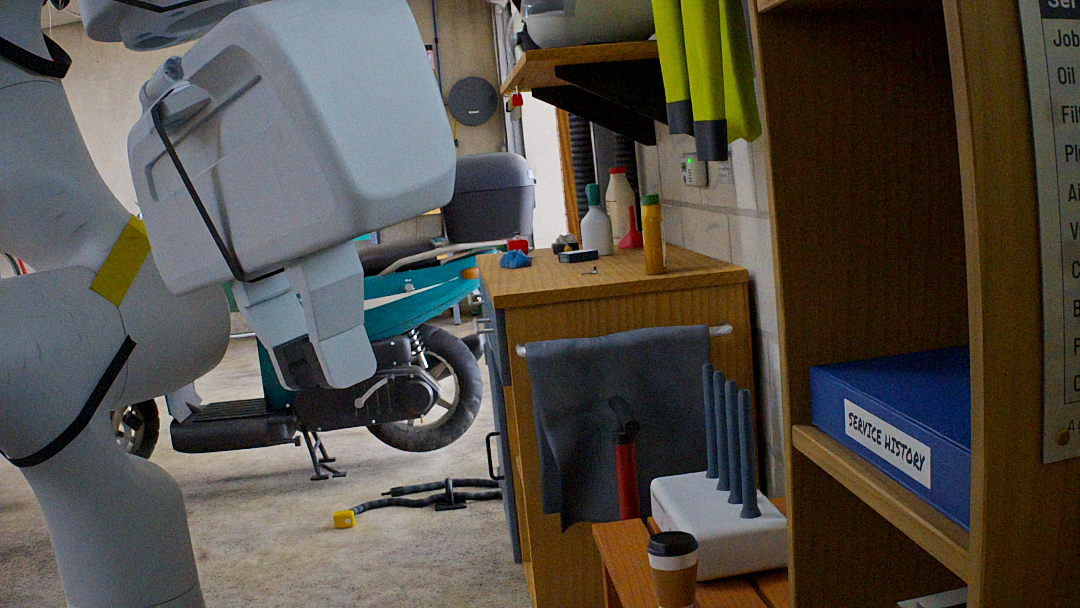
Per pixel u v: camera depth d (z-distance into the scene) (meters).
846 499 0.867
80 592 0.720
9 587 2.831
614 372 1.970
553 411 1.975
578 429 1.996
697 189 2.469
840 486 0.865
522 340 2.038
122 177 7.636
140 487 0.723
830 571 0.874
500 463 2.852
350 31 0.292
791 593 0.881
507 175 3.729
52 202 0.729
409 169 0.295
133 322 0.724
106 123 7.571
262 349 3.771
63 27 7.438
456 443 4.230
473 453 4.056
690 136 2.473
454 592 2.691
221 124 0.345
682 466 2.016
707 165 2.342
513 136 7.349
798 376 0.849
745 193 2.069
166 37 0.380
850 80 0.824
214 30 0.299
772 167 0.827
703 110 1.646
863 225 0.839
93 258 0.743
